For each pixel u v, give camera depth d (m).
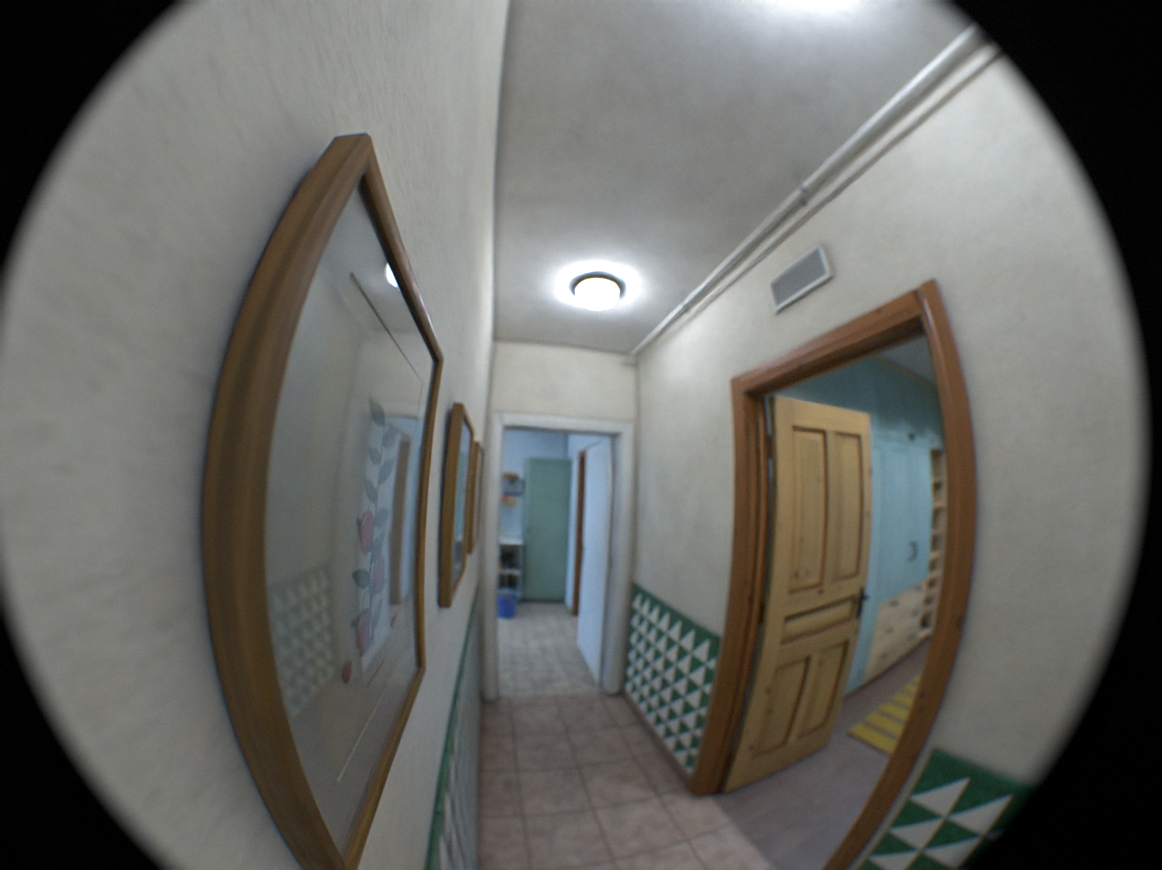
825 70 0.348
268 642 0.091
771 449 1.277
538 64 0.524
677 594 1.685
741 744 1.043
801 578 1.191
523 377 2.361
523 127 0.744
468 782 0.852
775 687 1.113
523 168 0.916
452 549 0.707
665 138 0.749
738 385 1.326
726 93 0.540
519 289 1.714
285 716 0.087
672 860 0.635
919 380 2.044
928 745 0.268
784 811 0.746
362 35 0.088
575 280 1.617
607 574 2.413
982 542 0.337
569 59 0.508
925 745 0.276
